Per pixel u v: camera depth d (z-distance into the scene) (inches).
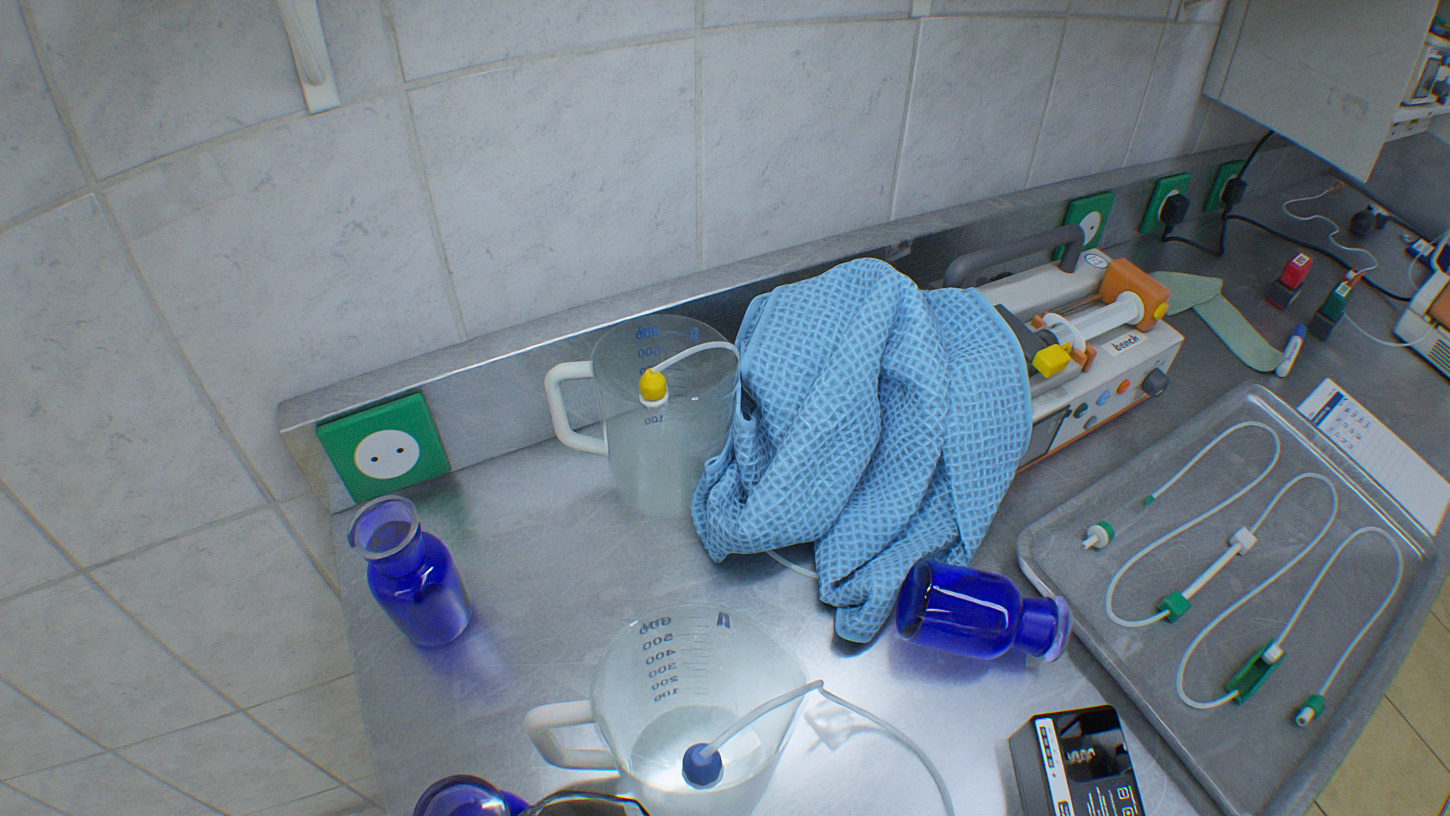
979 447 18.28
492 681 16.35
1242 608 17.22
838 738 15.44
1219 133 33.80
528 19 15.07
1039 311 22.33
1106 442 22.51
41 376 13.49
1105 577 18.39
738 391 18.65
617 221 20.09
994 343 19.28
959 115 23.63
